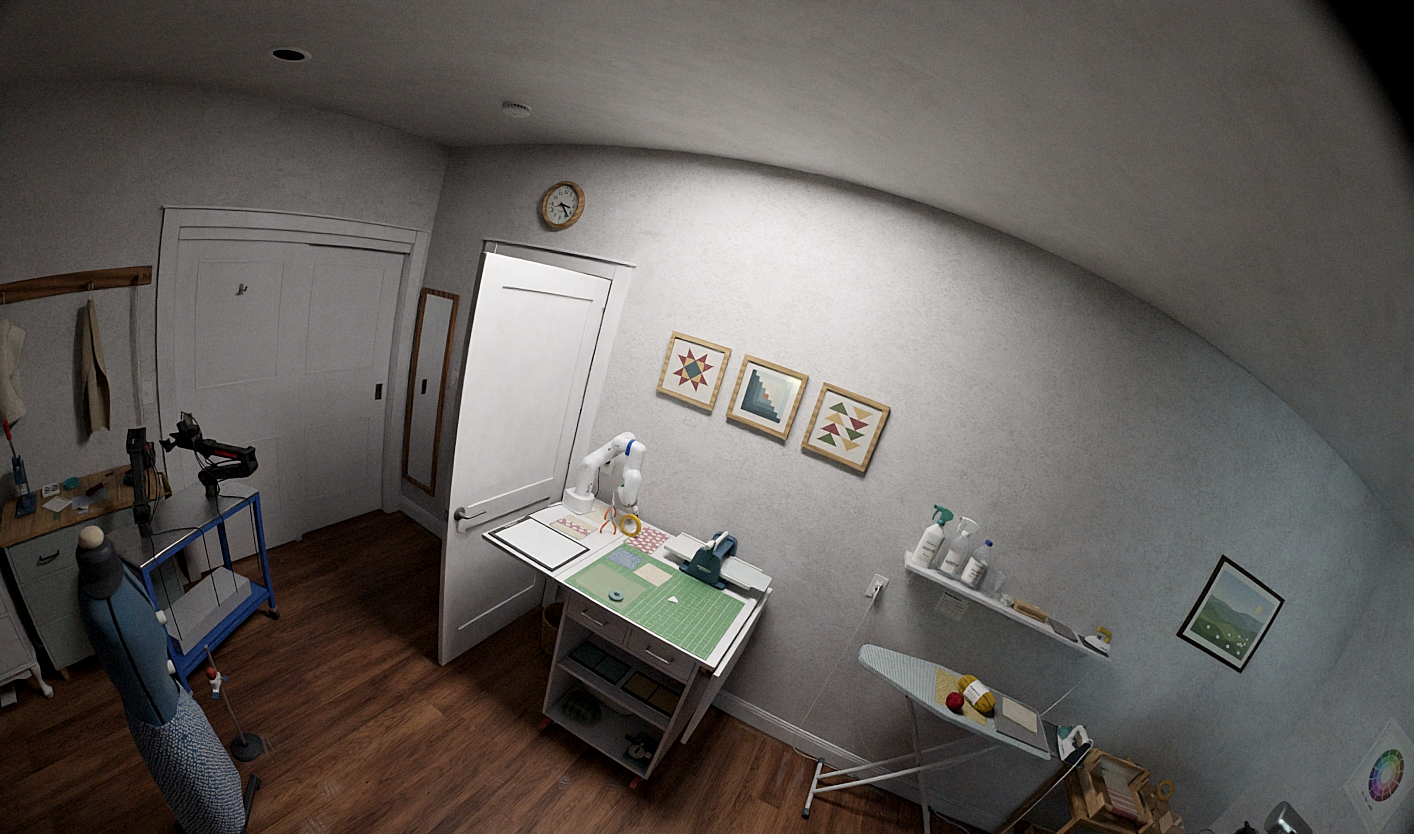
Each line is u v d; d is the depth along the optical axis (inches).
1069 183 33.49
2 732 26.74
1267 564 41.60
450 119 75.98
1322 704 29.57
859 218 67.04
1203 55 7.50
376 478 131.70
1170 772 55.64
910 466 73.91
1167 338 47.14
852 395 74.81
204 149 50.77
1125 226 33.69
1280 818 15.51
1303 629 36.05
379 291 106.63
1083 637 62.55
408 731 75.72
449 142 95.07
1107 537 59.45
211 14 22.19
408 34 38.57
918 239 63.75
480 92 59.99
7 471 36.30
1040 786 71.91
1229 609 47.00
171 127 42.34
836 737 92.09
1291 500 37.07
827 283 72.57
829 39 29.44
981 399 65.81
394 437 128.30
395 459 131.82
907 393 71.31
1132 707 60.15
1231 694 47.29
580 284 82.29
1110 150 23.82
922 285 65.62
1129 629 59.30
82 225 36.45
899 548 77.89
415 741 74.39
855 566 82.37
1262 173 10.92
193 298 64.61
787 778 88.31
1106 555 60.01
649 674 83.51
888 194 63.67
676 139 70.34
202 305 67.06
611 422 98.27
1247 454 42.10
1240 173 13.12
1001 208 49.30
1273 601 40.74
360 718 74.11
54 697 40.66
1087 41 14.16
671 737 78.33
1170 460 51.12
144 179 43.37
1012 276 58.29
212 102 46.38
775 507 86.82
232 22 25.78
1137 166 23.04
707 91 48.37
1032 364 60.39
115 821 33.55
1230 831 41.02
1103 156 25.33
